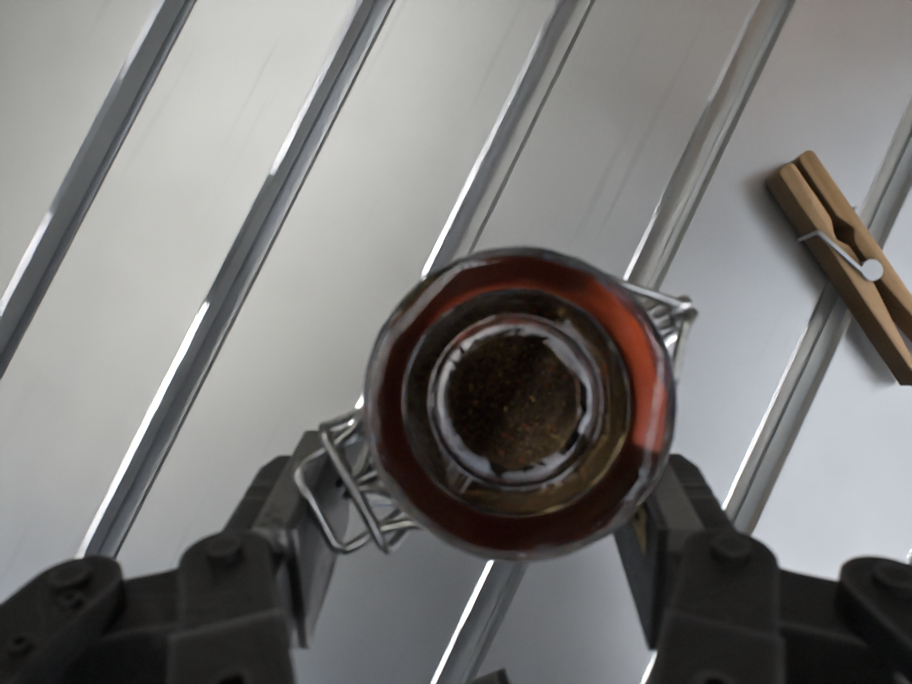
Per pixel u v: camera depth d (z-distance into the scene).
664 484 0.113
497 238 0.208
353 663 0.202
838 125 0.209
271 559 0.095
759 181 0.208
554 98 0.210
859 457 0.204
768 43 0.213
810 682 0.089
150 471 0.217
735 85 0.222
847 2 0.211
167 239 0.208
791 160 0.209
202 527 0.204
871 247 0.196
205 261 0.208
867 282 0.195
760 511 0.204
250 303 0.207
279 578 0.101
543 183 0.209
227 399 0.206
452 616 0.202
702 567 0.091
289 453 0.205
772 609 0.084
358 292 0.207
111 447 0.205
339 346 0.206
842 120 0.209
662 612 0.106
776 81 0.210
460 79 0.210
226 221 0.208
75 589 0.089
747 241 0.208
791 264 0.207
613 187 0.209
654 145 0.209
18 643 0.079
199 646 0.073
